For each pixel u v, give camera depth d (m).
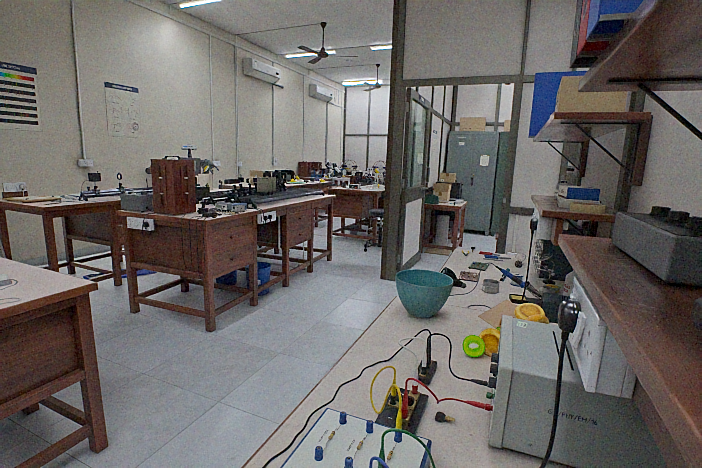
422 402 0.733
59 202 3.277
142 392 2.076
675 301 0.378
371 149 11.464
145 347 2.569
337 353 2.592
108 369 2.283
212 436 1.770
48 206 3.066
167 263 2.925
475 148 6.909
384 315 1.181
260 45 7.503
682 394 0.218
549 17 3.235
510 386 0.603
